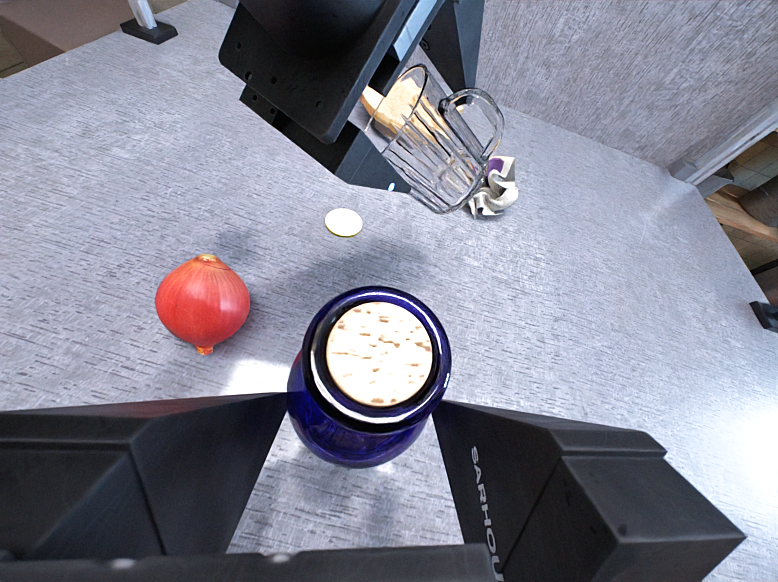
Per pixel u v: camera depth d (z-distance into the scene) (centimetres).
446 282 37.2
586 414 32.6
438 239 40.9
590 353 37.3
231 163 38.3
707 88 60.7
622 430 5.9
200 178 35.7
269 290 30.5
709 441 35.0
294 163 41.3
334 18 9.0
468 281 38.3
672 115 66.0
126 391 23.0
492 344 34.2
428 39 15.6
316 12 8.7
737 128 65.7
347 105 10.6
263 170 39.1
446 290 36.6
